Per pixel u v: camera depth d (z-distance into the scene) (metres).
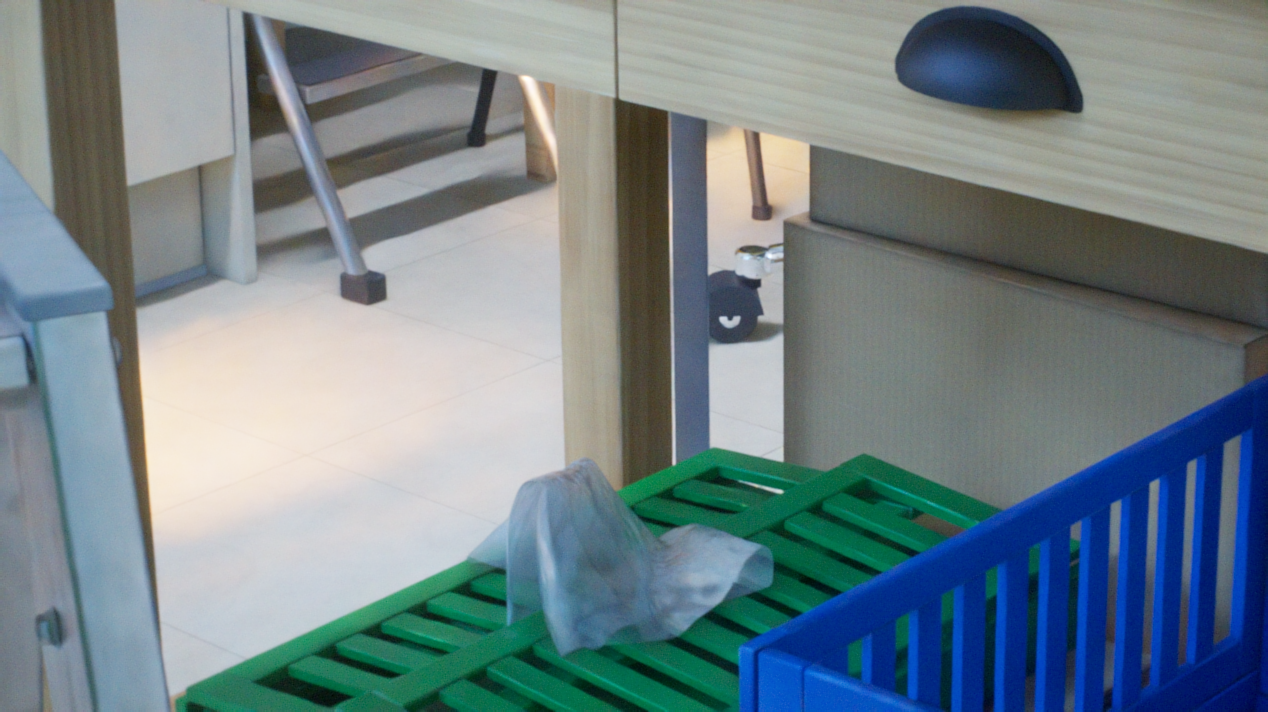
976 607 1.817
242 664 2.025
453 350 3.310
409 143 4.011
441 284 3.505
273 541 2.850
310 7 1.731
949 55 1.424
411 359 3.285
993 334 2.321
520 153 3.968
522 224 3.703
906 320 2.375
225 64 3.410
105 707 1.154
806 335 2.448
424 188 3.834
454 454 3.043
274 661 2.027
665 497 2.291
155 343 3.332
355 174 3.889
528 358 3.287
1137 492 1.927
